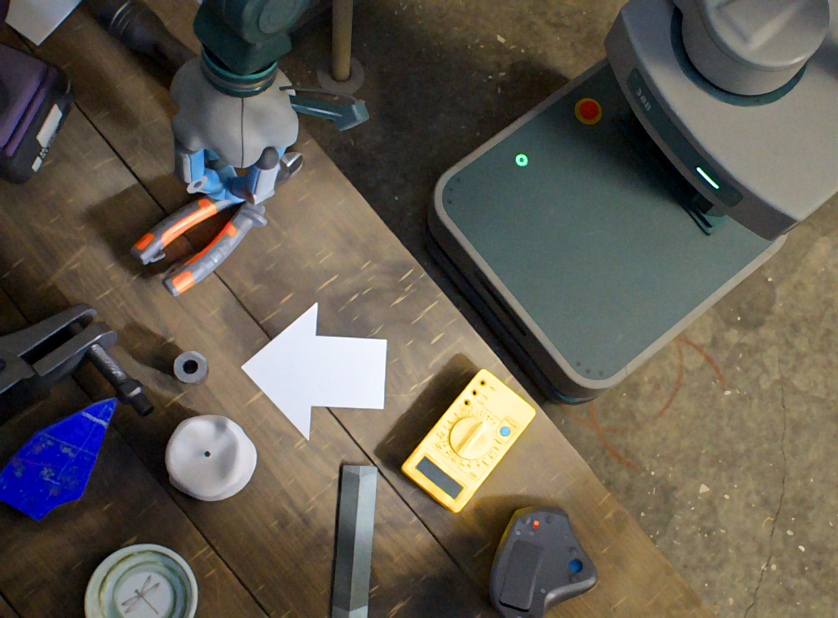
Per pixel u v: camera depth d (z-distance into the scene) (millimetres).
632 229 1819
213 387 1030
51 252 1030
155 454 1007
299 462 1029
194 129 870
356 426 1045
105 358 985
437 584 1027
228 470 945
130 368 1020
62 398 1003
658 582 1064
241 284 1055
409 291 1083
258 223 1055
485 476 1034
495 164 1801
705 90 1132
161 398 1019
